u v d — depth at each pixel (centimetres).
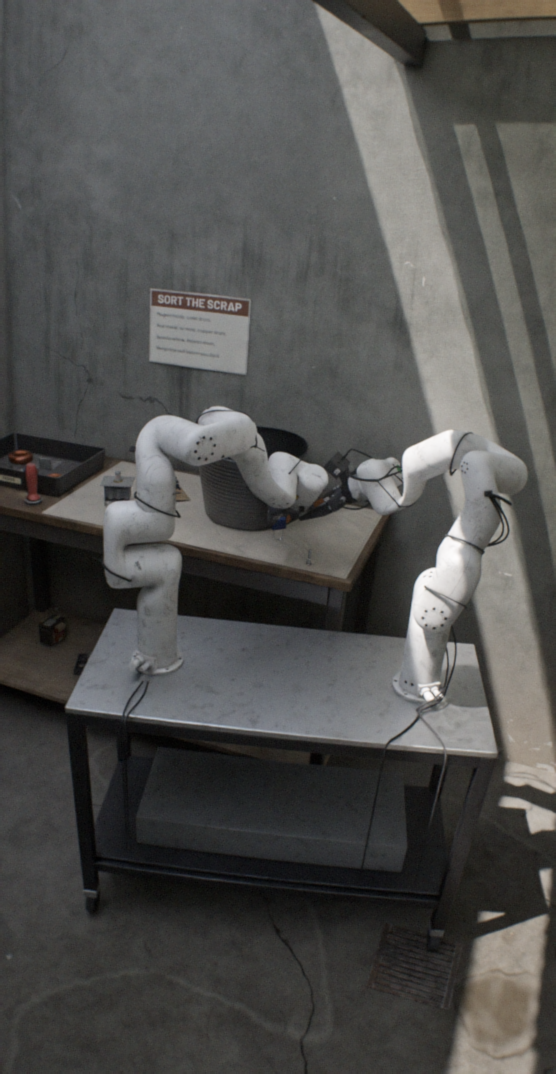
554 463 229.7
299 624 283.6
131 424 272.8
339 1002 190.9
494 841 243.4
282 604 282.5
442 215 211.5
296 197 222.6
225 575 223.5
